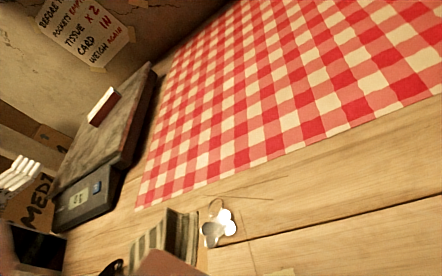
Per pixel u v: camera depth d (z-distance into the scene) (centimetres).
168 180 34.7
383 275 14.7
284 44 33.8
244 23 45.7
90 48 68.9
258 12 44.4
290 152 23.8
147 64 56.5
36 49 69.3
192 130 37.6
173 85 52.1
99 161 43.5
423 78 19.1
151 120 50.3
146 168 40.7
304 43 31.1
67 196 49.6
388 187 17.0
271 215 21.7
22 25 63.6
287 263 18.7
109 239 37.0
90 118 55.1
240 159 27.7
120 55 71.1
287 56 32.0
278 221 21.0
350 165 19.5
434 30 20.5
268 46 36.2
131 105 47.8
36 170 48.9
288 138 24.8
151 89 55.4
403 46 21.7
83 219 44.0
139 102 50.8
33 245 41.0
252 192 24.4
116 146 41.4
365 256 15.8
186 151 35.6
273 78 31.5
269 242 20.6
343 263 16.4
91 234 41.6
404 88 19.7
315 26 31.5
